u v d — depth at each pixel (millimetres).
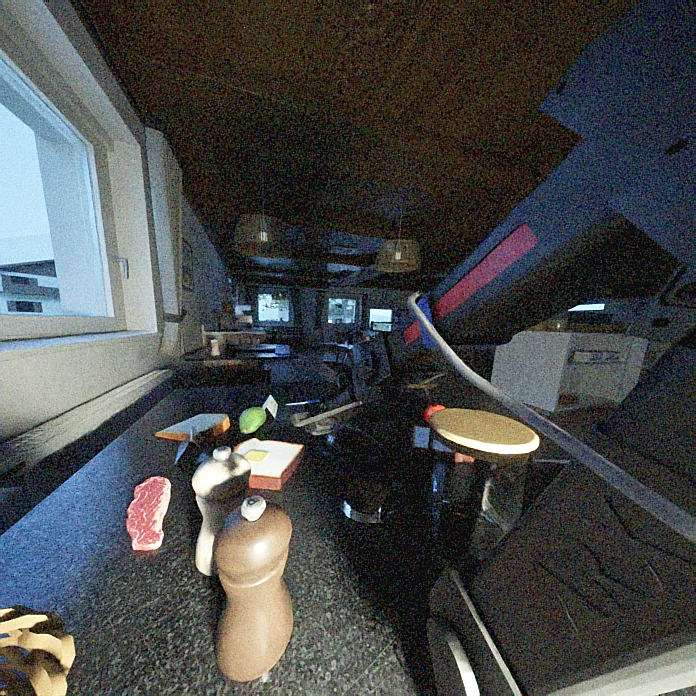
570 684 83
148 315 1397
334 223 2954
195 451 460
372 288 7905
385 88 1240
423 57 1115
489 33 1017
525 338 2420
